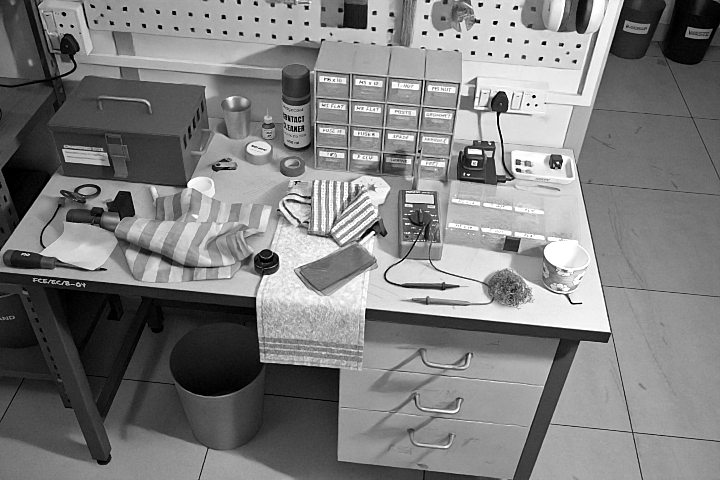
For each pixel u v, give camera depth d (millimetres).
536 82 1682
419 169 1576
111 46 1735
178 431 2038
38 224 1502
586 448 2051
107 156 1570
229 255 1418
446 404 1598
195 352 2000
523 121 1763
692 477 1996
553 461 2016
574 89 1693
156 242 1391
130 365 2203
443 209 1593
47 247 1446
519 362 1480
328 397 2145
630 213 2854
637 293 2523
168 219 1512
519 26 1584
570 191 1660
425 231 1440
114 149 1554
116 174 1580
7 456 1958
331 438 2042
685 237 2758
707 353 2332
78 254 1438
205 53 1723
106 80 1666
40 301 1519
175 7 1632
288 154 1723
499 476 1771
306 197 1551
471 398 1575
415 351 1489
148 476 1932
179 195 1514
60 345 1614
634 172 3062
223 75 1758
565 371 1506
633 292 2526
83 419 1806
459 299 1391
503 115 1757
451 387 1556
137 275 1394
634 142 3233
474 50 1632
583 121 1742
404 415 1641
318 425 2072
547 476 1980
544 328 1353
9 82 1783
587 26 1488
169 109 1585
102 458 1924
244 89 1779
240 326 1978
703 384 2238
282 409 2107
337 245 1485
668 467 2016
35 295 1508
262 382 1915
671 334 2387
